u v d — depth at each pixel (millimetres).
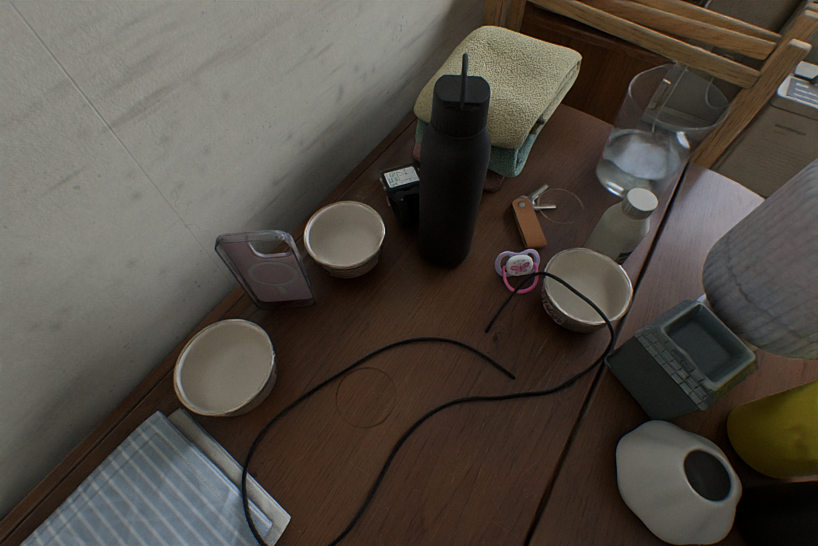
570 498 416
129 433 450
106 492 406
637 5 665
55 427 447
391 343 499
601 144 684
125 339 470
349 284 546
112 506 400
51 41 290
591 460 434
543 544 396
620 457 408
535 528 405
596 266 519
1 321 350
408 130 702
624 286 487
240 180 504
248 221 552
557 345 501
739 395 470
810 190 336
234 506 399
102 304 423
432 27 713
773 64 547
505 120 524
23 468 438
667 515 364
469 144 380
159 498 403
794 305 362
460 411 461
